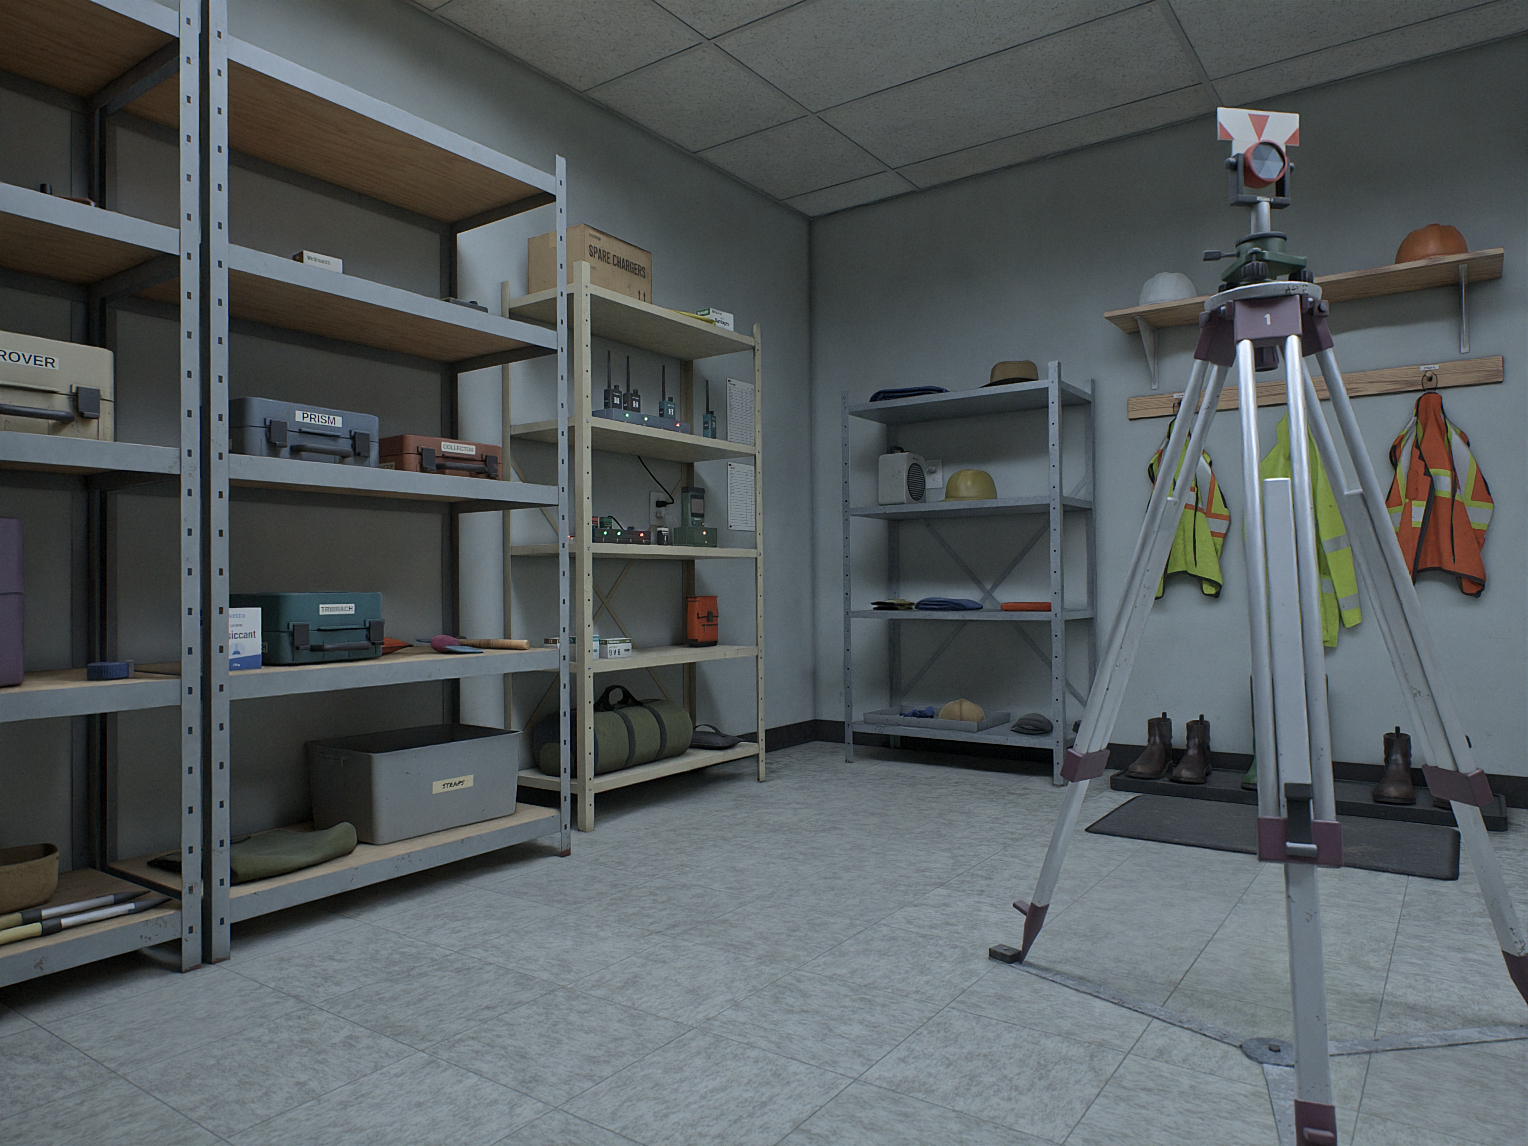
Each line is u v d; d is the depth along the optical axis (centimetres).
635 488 369.1
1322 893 231.7
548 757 311.6
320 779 250.1
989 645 417.5
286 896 207.1
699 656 341.0
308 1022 168.1
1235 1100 139.8
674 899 232.1
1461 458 321.0
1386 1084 143.8
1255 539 136.9
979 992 177.6
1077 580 396.4
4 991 182.5
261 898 202.8
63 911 186.8
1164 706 377.1
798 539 457.9
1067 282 399.3
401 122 232.4
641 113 363.0
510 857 269.7
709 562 404.2
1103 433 390.8
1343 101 344.2
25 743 212.5
